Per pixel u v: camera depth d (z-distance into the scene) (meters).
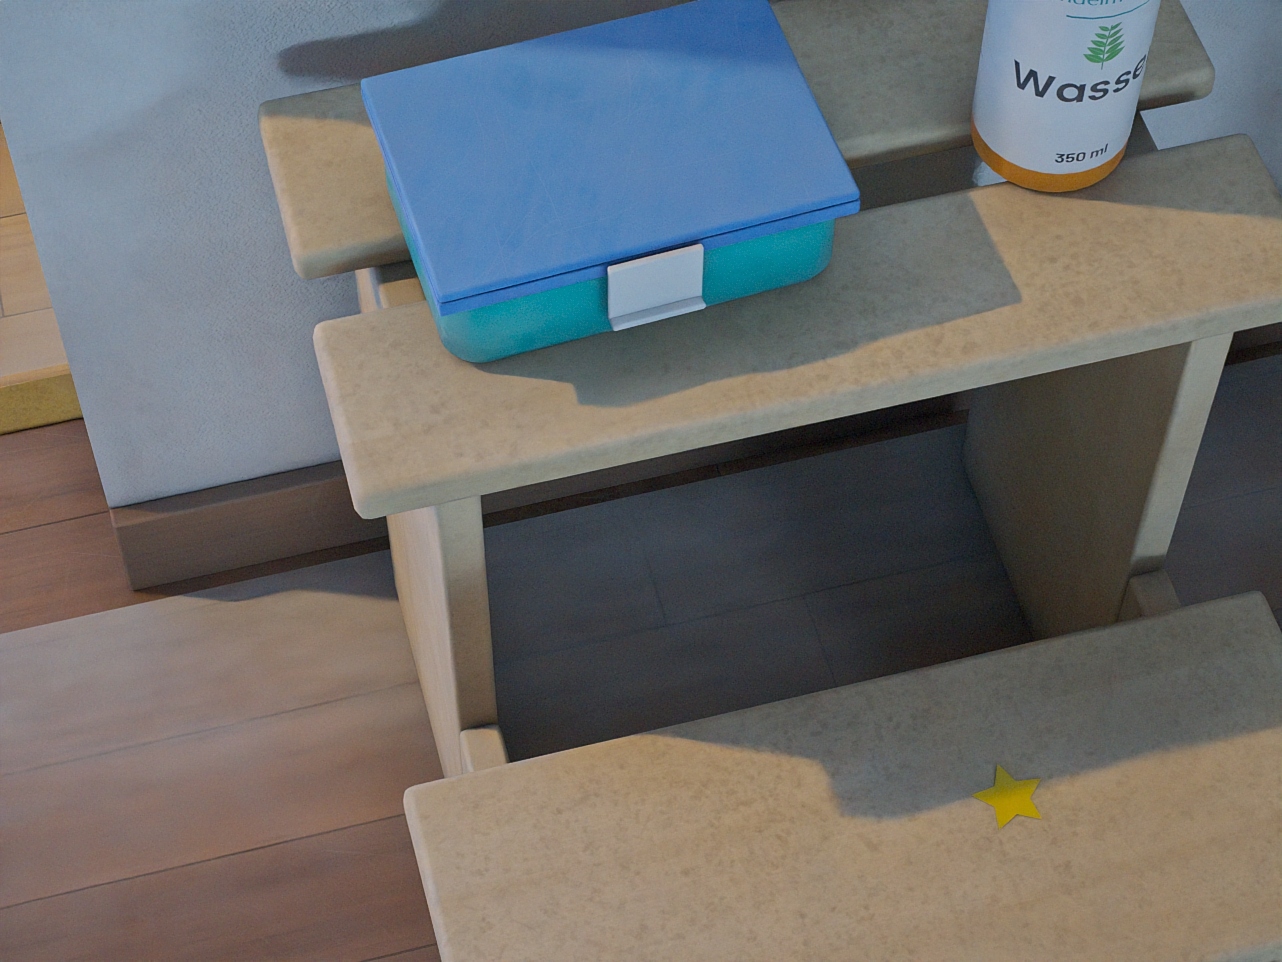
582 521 1.411
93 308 1.218
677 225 0.988
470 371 1.017
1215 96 1.307
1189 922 1.089
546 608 1.381
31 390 1.452
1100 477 1.212
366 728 1.342
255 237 1.208
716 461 1.429
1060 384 1.240
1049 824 1.114
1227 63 1.289
